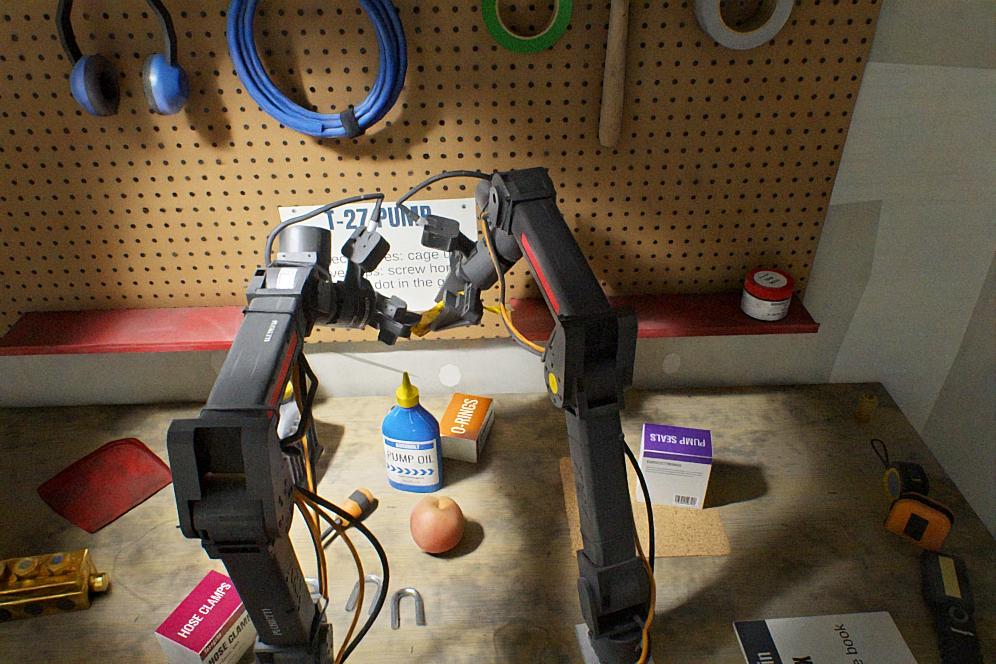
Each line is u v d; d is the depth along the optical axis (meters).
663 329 1.162
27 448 1.283
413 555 1.089
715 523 1.127
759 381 1.400
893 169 1.165
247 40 0.951
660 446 1.107
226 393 0.666
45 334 1.178
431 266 1.209
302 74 1.031
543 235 0.869
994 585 1.036
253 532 0.647
